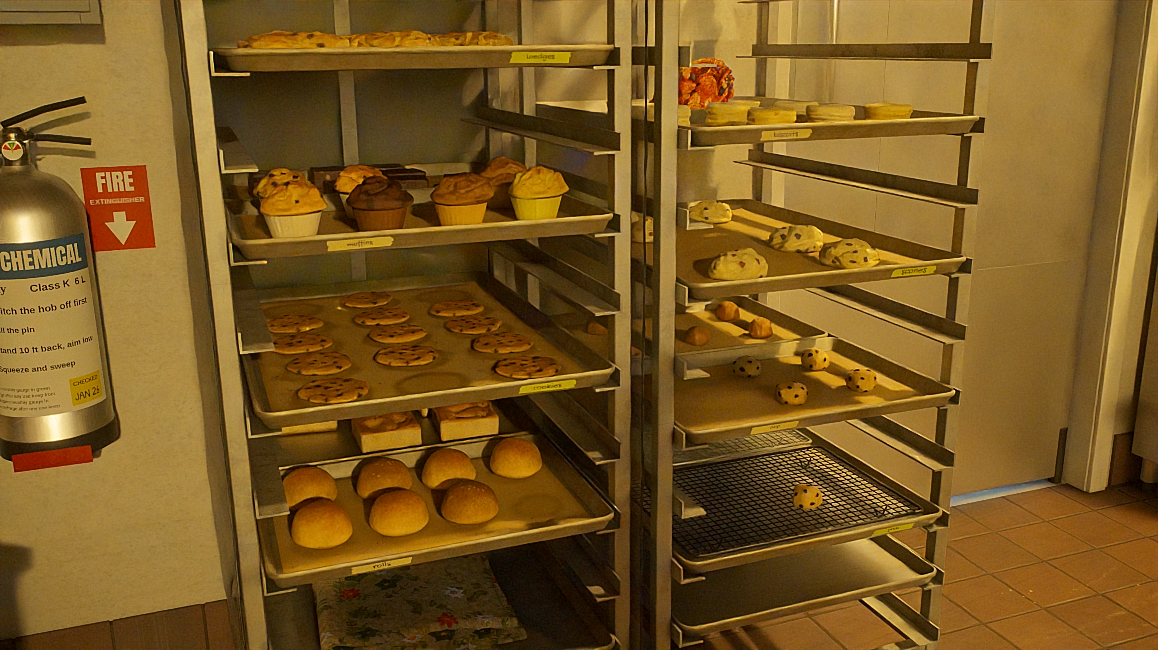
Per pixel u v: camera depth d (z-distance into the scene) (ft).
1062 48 7.950
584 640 4.905
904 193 5.251
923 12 7.425
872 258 5.010
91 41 5.397
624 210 4.322
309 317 5.385
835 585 5.378
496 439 5.416
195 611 6.306
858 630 6.863
